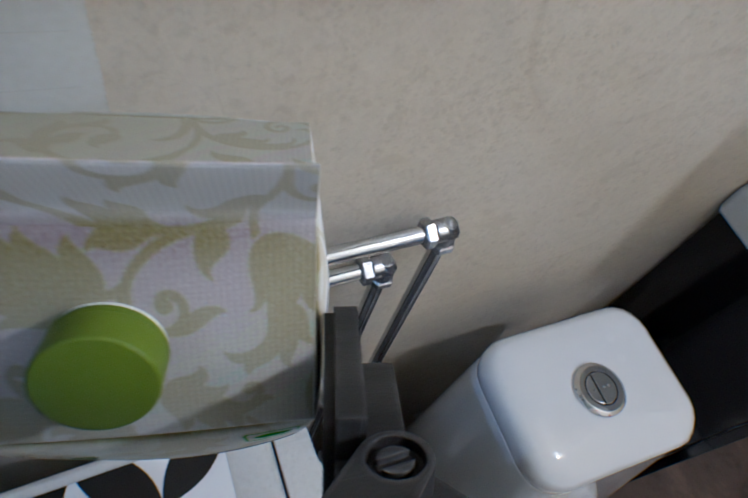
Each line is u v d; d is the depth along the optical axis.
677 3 0.451
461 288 0.784
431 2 0.360
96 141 0.126
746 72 0.578
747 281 0.880
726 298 0.915
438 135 0.475
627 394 0.755
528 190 0.616
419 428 0.924
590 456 0.711
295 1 0.325
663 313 1.024
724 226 0.893
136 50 0.315
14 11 0.279
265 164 0.087
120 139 0.128
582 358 0.766
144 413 0.107
